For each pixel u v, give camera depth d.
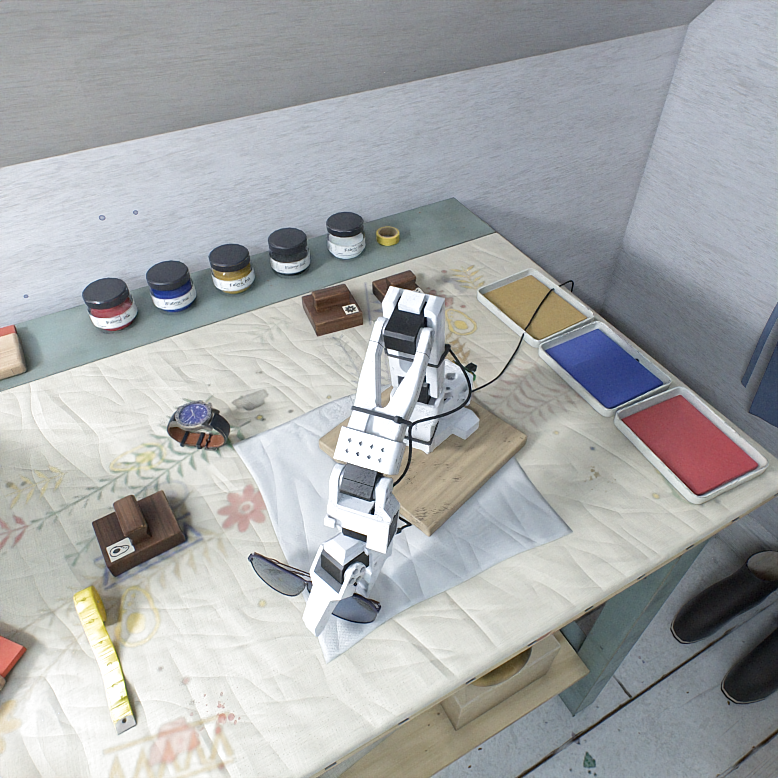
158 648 0.600
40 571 0.656
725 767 1.297
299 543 0.678
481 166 1.230
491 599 0.634
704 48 1.247
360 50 0.887
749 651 1.465
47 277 0.949
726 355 1.466
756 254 1.307
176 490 0.728
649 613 1.011
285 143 0.998
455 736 1.133
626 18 1.121
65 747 0.540
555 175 1.349
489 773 1.290
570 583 0.646
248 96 0.890
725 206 1.331
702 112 1.300
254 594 0.638
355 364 0.877
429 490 0.706
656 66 1.288
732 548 1.646
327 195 1.099
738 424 1.506
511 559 0.665
